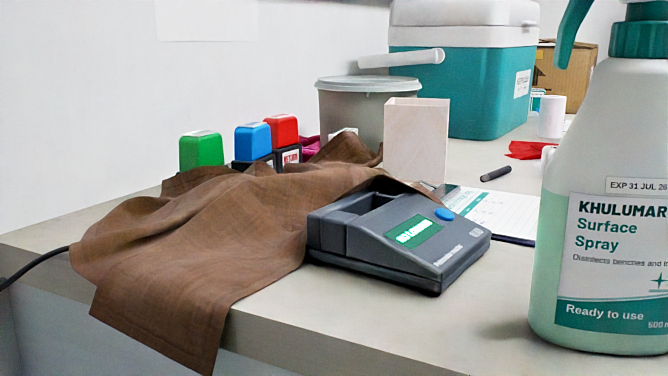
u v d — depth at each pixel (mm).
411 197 502
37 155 554
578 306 330
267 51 875
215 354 395
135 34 642
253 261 467
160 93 688
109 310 428
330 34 1045
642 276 317
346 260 442
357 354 349
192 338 402
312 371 370
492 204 614
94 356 501
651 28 292
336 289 420
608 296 323
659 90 293
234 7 788
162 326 412
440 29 976
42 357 543
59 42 559
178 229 497
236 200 518
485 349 341
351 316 380
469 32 952
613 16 1976
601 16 1994
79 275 466
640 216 308
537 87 1348
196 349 402
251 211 516
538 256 345
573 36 307
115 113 631
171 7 684
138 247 496
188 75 727
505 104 1018
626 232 312
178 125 722
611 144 305
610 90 304
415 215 469
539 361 329
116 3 613
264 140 692
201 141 610
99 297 431
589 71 1293
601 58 2026
